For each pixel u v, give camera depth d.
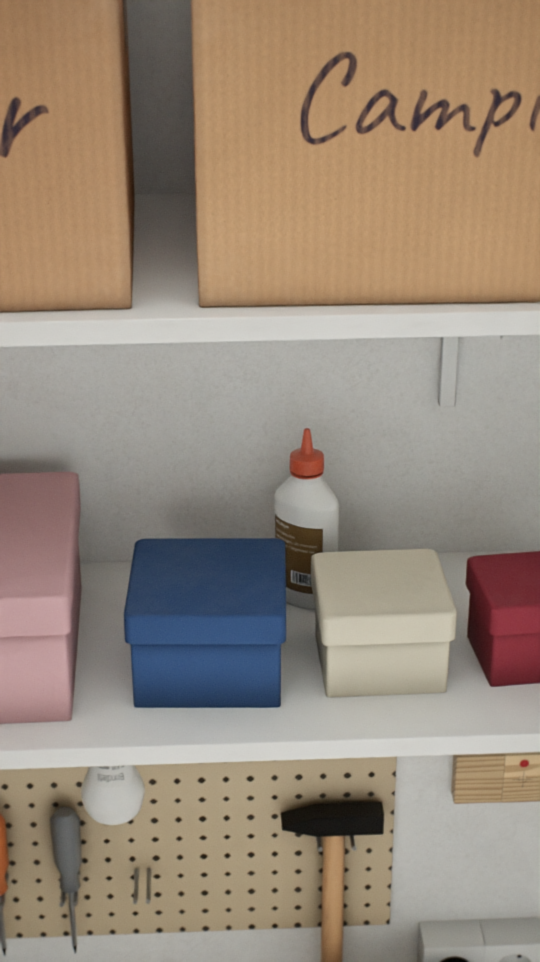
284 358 1.422
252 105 1.037
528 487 1.494
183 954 1.743
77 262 1.081
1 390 1.423
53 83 1.024
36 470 1.462
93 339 1.088
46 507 1.354
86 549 1.503
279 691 1.287
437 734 1.261
